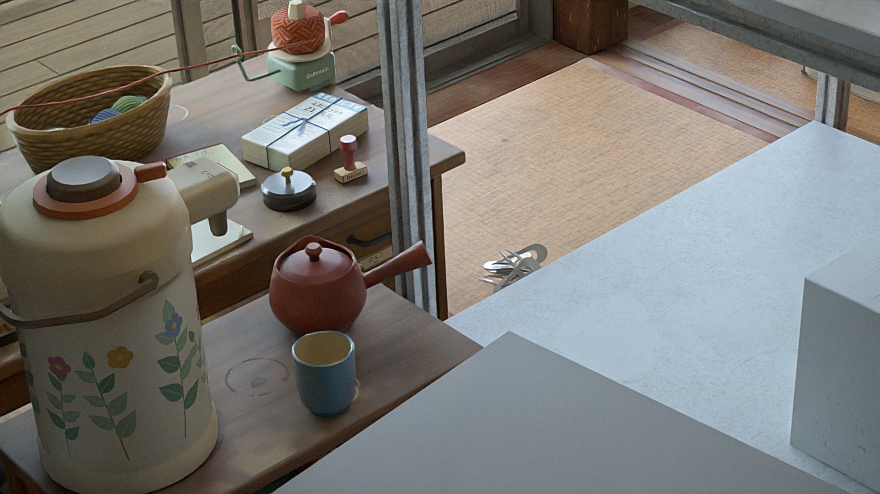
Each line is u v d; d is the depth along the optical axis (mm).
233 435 1725
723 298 2308
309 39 2573
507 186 3062
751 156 2647
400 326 1881
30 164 2421
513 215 2973
